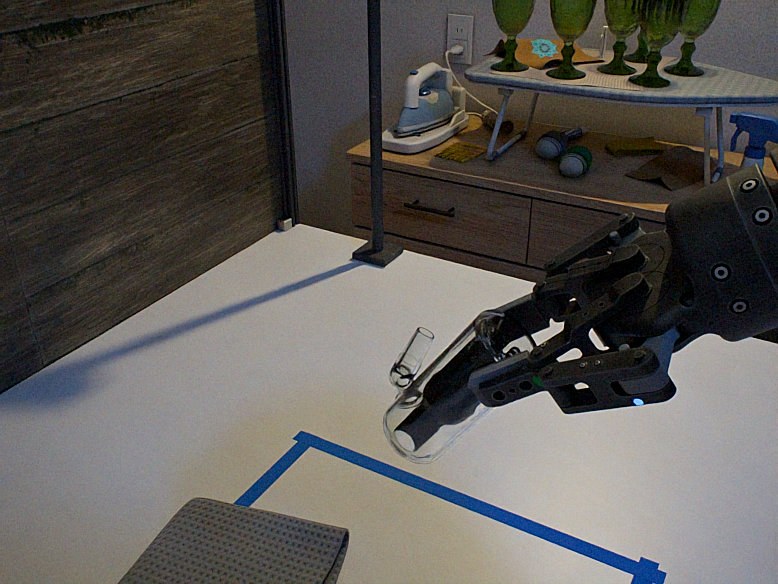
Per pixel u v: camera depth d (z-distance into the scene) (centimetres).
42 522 74.4
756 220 34.0
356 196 182.6
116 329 104.6
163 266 110.7
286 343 101.5
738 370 95.8
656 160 167.3
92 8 90.4
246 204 123.6
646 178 160.8
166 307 109.7
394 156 175.3
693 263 35.2
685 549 71.2
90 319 101.4
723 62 171.4
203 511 72.8
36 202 90.1
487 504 76.2
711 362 97.3
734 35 168.1
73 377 95.1
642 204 150.8
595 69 160.2
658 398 35.0
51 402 90.7
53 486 78.7
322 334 103.3
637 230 44.1
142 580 65.9
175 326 105.2
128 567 69.7
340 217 243.8
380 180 116.6
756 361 97.5
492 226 167.9
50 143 89.9
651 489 78.0
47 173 90.5
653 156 174.6
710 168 163.5
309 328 104.7
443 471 80.3
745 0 164.2
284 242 127.9
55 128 90.0
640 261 39.8
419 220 176.7
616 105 186.9
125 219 102.5
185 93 106.4
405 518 74.7
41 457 82.5
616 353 35.7
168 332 103.9
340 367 96.7
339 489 78.1
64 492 77.9
